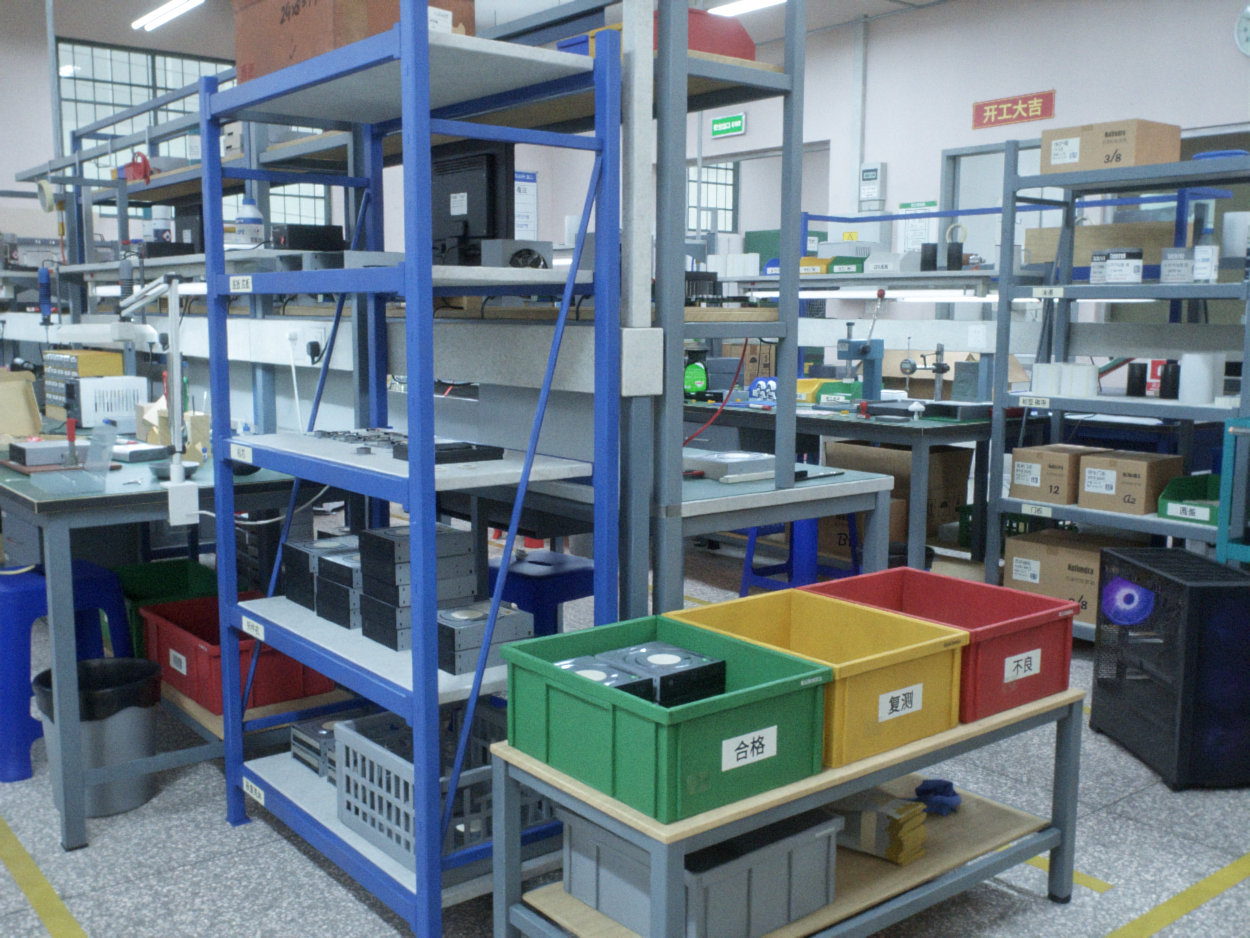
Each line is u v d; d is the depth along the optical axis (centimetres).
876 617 223.7
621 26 239.2
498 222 288.7
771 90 239.8
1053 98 702.9
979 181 805.6
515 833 202.7
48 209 359.6
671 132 215.9
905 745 202.7
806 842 194.8
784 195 238.4
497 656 218.0
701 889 181.2
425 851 200.3
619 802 178.4
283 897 237.0
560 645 205.7
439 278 195.0
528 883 243.4
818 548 493.7
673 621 215.6
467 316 284.8
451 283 223.4
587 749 183.7
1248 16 613.9
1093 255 406.9
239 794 270.2
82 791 256.5
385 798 222.0
